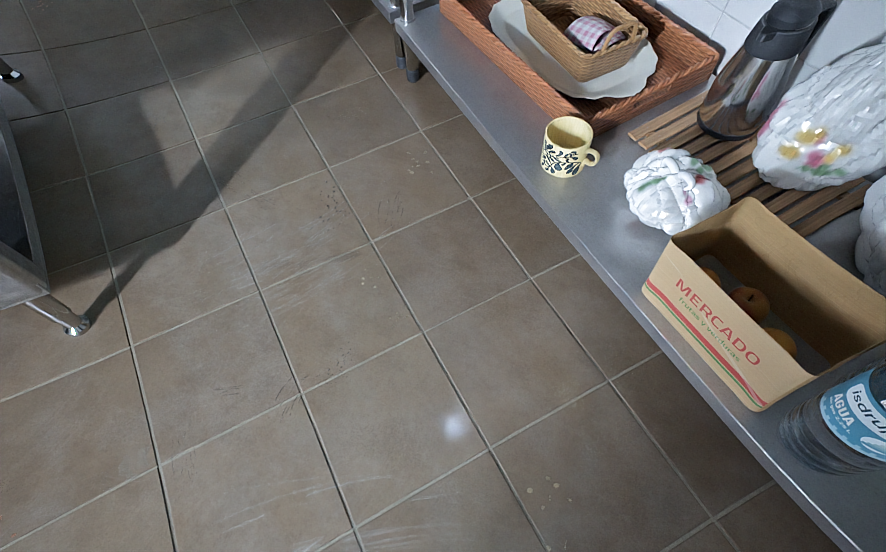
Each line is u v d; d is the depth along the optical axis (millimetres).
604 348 1175
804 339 956
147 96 1684
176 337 1232
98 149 1565
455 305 1247
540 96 1281
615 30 1194
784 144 1032
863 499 827
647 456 1052
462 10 1419
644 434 1075
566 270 1288
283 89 1685
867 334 858
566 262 1300
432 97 1642
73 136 1596
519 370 1155
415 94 1652
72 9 1914
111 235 1396
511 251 1326
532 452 1063
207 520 1023
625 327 1201
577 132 1182
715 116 1172
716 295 838
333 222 1394
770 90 1093
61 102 1672
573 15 1455
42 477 1084
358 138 1558
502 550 975
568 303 1239
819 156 1009
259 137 1574
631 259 1060
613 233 1096
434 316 1234
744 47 1079
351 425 1106
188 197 1458
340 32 1831
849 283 838
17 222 1160
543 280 1275
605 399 1115
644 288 1001
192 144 1567
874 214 949
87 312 1276
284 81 1705
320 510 1022
